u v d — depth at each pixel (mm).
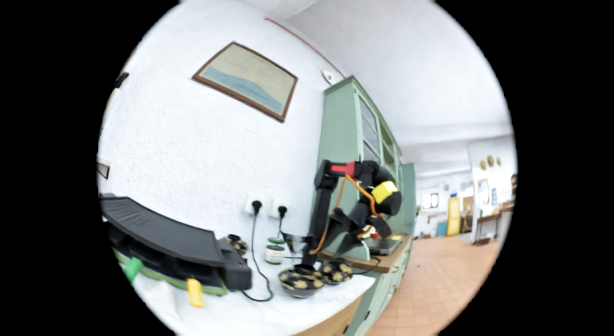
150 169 261
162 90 270
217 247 225
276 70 761
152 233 105
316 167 896
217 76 483
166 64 236
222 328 55
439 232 3625
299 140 829
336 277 292
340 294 248
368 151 875
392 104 2068
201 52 388
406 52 976
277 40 816
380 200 287
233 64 544
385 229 234
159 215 205
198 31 309
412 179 1751
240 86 580
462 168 2688
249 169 594
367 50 1225
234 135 560
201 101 443
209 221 429
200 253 166
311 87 1002
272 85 726
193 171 414
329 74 1255
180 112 369
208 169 463
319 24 979
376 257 485
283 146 743
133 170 184
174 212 324
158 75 220
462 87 782
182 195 366
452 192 3869
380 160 973
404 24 555
